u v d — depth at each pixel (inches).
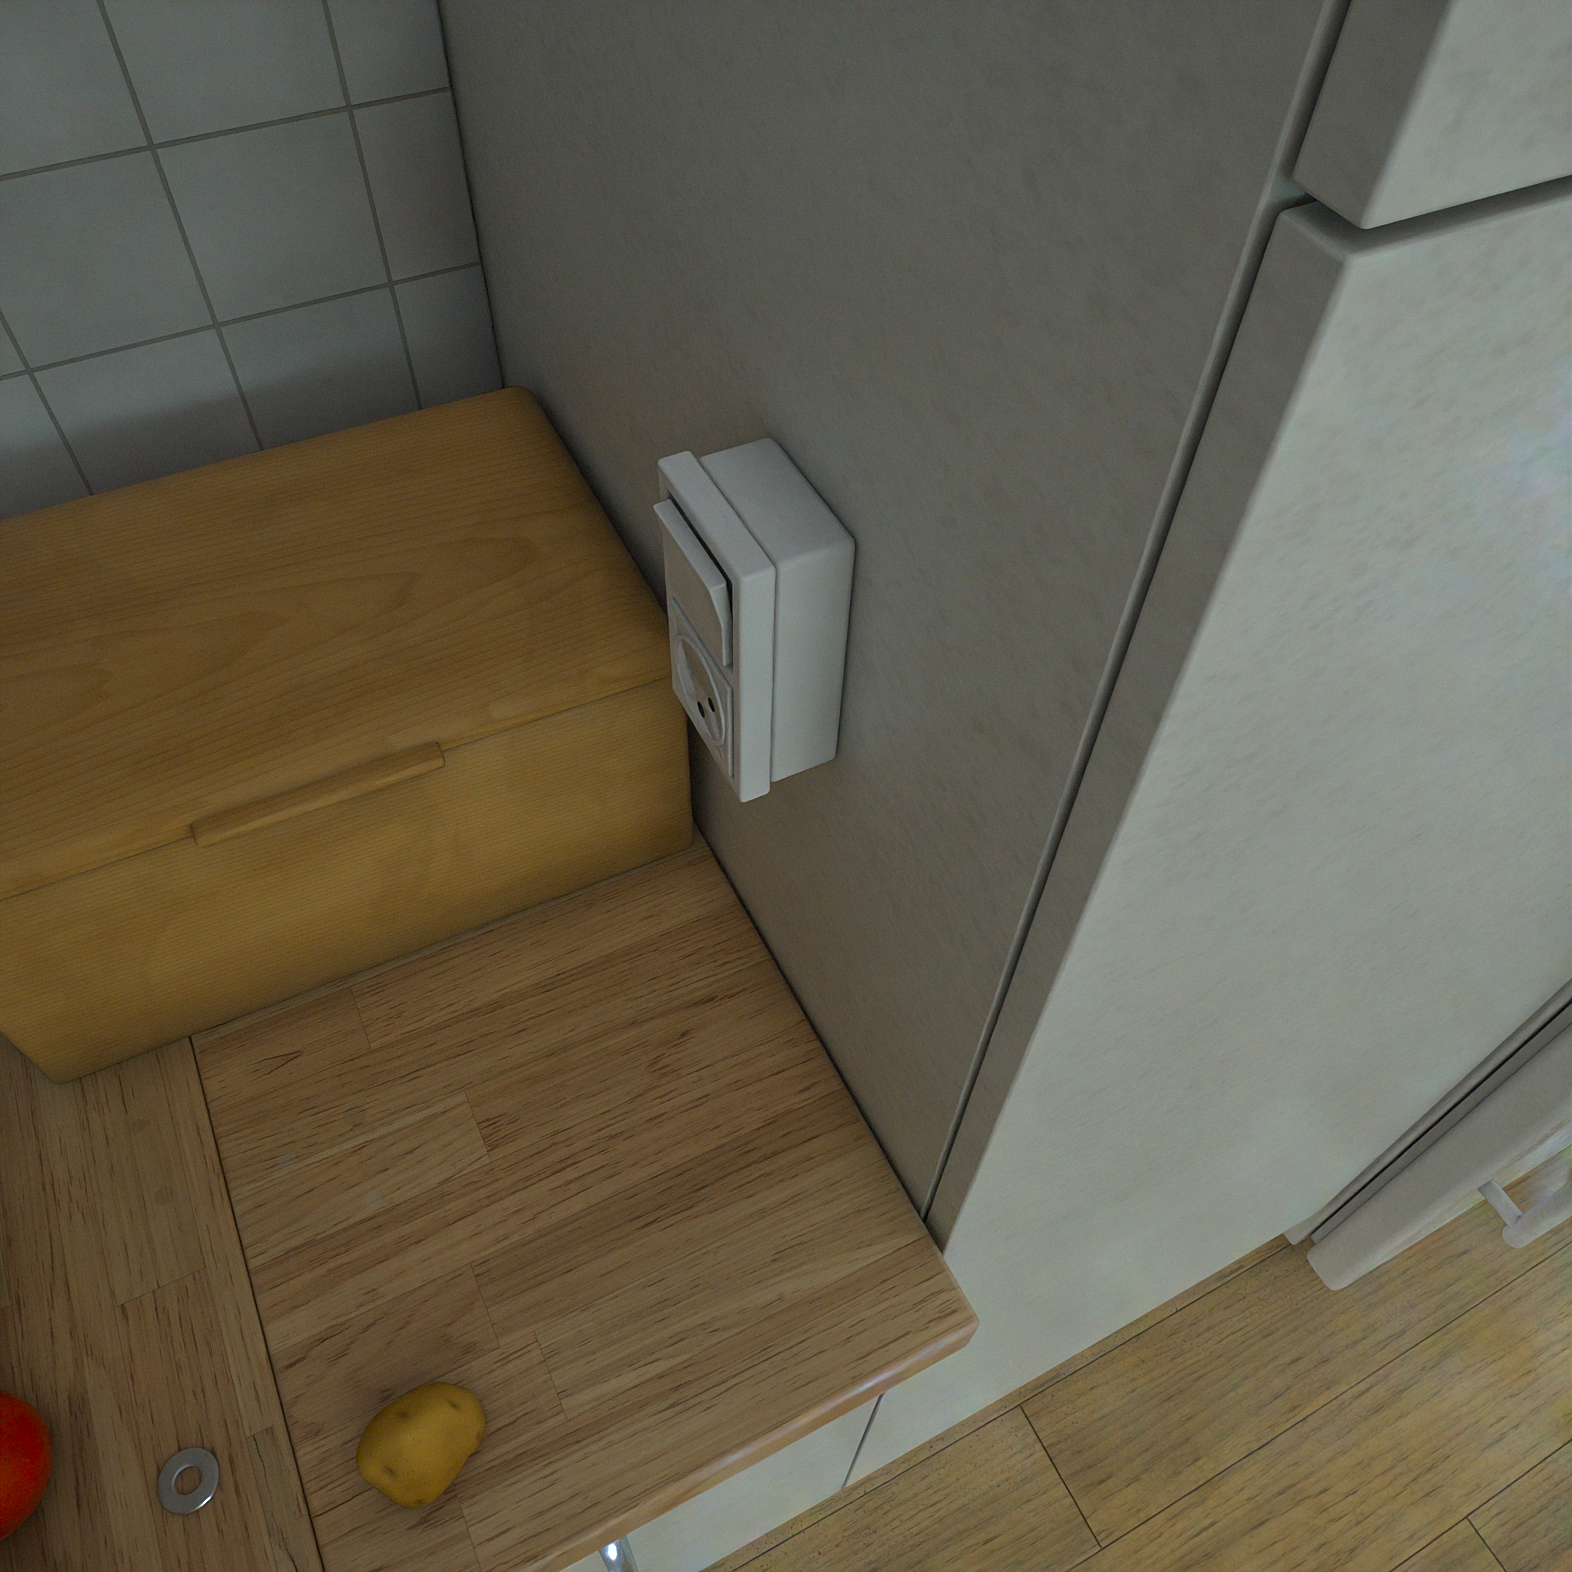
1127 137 8.99
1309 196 8.27
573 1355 21.94
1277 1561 50.60
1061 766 13.08
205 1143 24.09
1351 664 12.28
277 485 25.82
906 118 11.44
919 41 10.84
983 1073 18.43
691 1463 20.94
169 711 22.02
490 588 24.11
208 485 25.78
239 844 21.97
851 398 14.47
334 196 26.40
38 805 20.70
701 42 14.70
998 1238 25.01
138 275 25.72
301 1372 21.63
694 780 28.14
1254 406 8.90
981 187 10.79
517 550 24.79
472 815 24.26
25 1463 19.32
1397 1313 56.76
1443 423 9.70
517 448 26.75
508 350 29.95
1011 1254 26.97
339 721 21.98
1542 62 7.19
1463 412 9.72
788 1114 24.79
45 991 22.49
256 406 29.03
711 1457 21.01
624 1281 22.74
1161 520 10.29
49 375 26.33
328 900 24.20
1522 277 8.73
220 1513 20.27
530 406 27.75
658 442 21.74
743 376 17.19
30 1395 21.25
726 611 15.90
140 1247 22.84
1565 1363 55.54
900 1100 22.47
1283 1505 51.87
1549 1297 57.32
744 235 15.54
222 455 29.53
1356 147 7.39
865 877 19.93
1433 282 8.28
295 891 23.57
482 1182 23.79
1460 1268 58.07
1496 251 8.35
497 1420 21.26
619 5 16.52
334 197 26.42
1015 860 14.85
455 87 25.80
